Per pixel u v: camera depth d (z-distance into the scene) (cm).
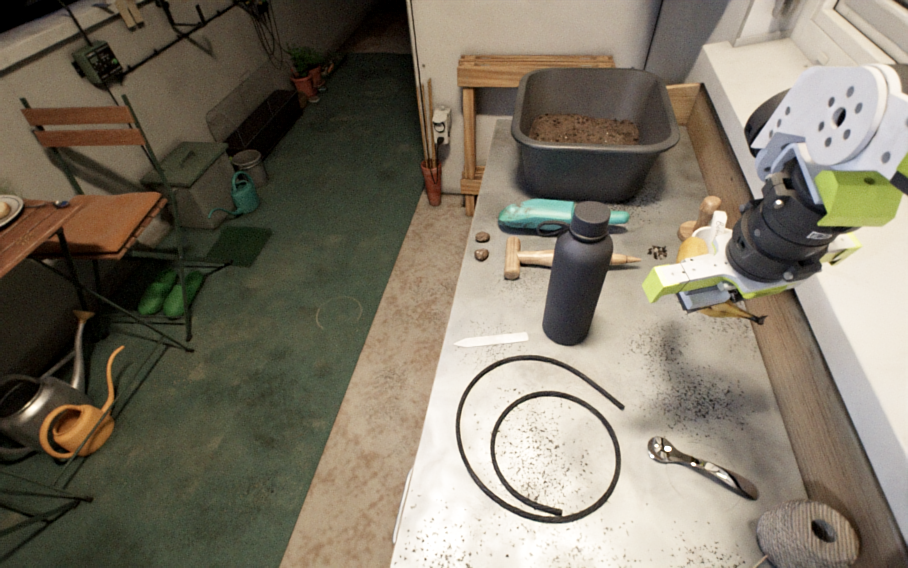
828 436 48.2
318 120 305.7
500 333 68.5
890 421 39.2
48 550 131.6
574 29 167.9
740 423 56.5
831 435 47.7
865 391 42.3
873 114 23.2
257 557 126.7
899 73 23.0
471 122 189.4
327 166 265.0
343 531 130.3
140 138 154.2
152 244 222.6
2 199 124.9
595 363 63.8
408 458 143.6
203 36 241.4
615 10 160.8
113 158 197.4
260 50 290.5
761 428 56.0
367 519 132.1
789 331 57.1
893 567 38.7
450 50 181.9
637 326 67.7
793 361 55.6
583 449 55.6
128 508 138.3
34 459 151.2
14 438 143.1
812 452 50.4
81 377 162.5
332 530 130.7
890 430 39.1
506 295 73.6
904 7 65.1
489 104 196.4
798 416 53.5
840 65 73.0
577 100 102.2
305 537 129.9
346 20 408.0
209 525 133.4
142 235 216.3
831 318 47.9
